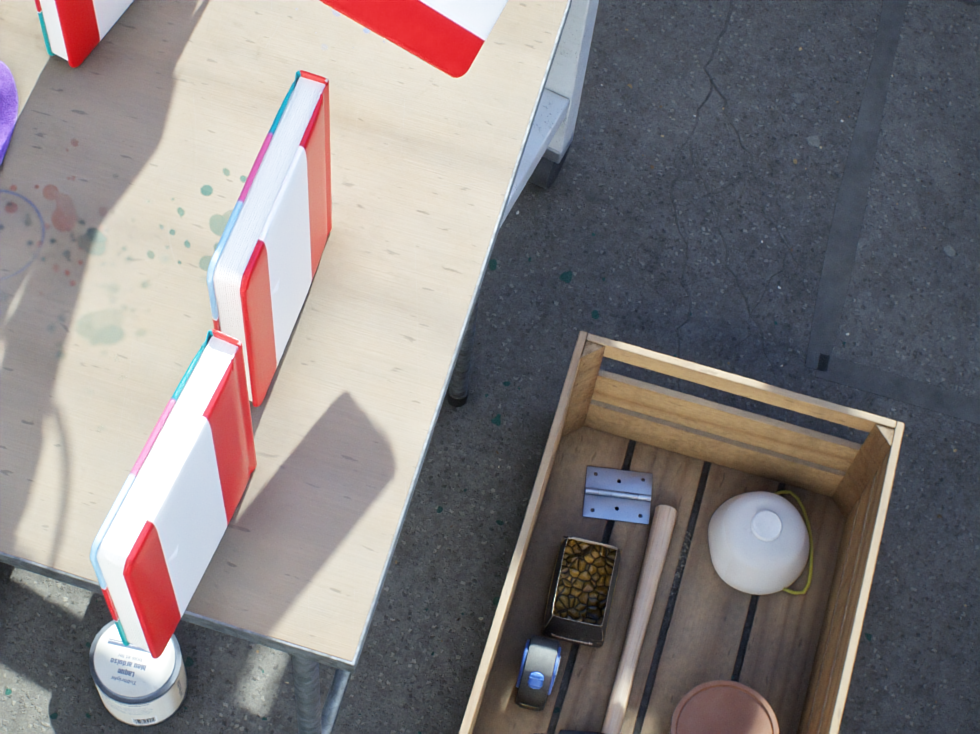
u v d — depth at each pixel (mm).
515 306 2337
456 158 1538
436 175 1531
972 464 2253
